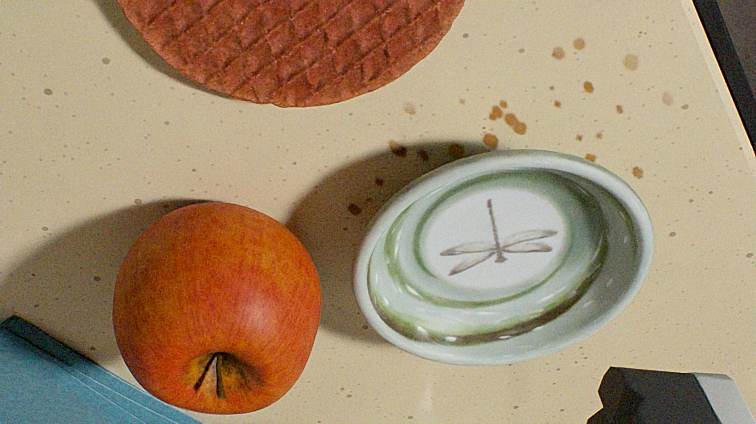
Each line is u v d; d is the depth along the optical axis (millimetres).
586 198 331
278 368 308
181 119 309
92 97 300
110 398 389
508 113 319
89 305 361
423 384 411
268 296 300
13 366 371
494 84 311
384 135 320
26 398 383
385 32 286
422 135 322
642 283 344
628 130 329
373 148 324
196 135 313
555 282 360
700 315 398
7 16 279
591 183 321
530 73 309
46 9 279
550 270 357
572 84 314
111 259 346
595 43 304
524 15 295
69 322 366
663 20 300
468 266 352
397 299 351
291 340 307
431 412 425
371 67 295
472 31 297
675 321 399
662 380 123
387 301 348
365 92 300
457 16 293
